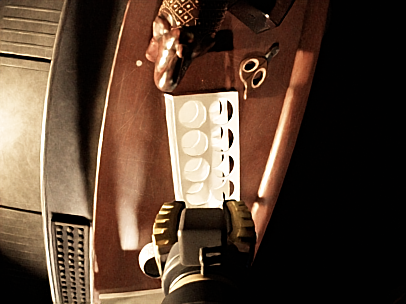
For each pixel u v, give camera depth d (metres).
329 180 2.069
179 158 0.339
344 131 1.950
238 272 0.116
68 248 0.442
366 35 1.728
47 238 0.414
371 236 2.711
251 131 0.462
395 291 1.904
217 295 0.090
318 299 2.795
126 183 0.420
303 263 2.357
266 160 0.493
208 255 0.103
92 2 0.331
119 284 0.484
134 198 0.433
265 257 2.122
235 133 0.353
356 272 2.162
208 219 0.110
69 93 0.366
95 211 0.418
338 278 2.774
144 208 0.445
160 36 0.270
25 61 0.508
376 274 2.135
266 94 0.448
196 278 0.104
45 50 0.517
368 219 2.538
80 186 0.420
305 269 2.412
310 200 2.065
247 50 0.410
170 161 0.432
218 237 0.101
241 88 0.430
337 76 1.754
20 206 0.611
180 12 0.249
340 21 1.612
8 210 0.601
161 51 0.269
